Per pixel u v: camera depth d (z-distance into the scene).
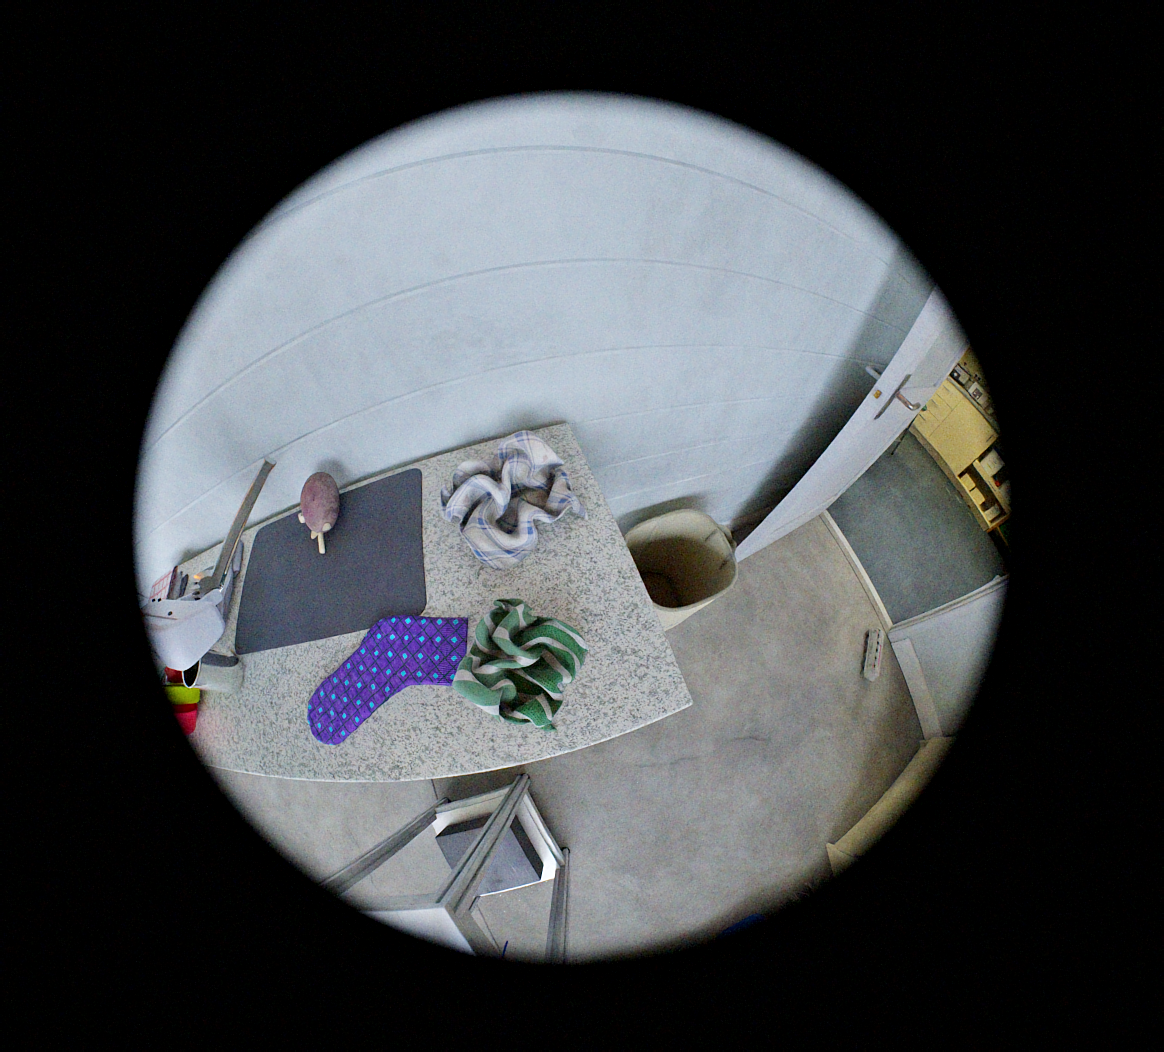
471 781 0.817
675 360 0.446
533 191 0.185
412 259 0.212
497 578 0.336
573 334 0.363
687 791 0.783
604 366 0.425
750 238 0.258
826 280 0.316
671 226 0.243
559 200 0.200
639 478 0.733
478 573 0.339
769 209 0.213
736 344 0.437
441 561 0.347
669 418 0.572
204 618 0.145
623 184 0.191
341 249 0.166
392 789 0.761
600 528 0.370
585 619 0.310
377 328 0.261
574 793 0.804
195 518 0.302
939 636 0.688
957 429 1.413
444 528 0.372
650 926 0.454
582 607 0.317
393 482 0.415
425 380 0.349
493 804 0.676
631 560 0.346
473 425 0.446
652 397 0.509
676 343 0.415
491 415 0.442
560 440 0.455
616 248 0.264
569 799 0.792
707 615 1.154
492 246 0.230
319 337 0.233
